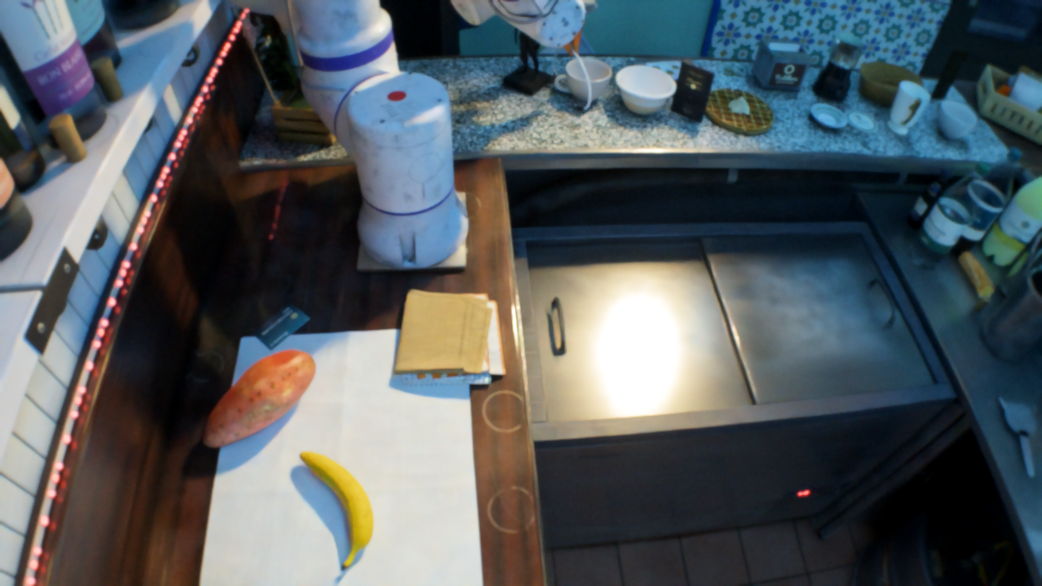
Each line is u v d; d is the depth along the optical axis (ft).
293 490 2.677
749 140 4.360
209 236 3.443
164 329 2.833
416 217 3.245
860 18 8.354
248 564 2.452
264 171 4.052
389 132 2.793
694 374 4.019
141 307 2.609
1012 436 3.549
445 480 2.742
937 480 5.108
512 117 4.412
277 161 4.076
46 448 1.908
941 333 4.094
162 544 2.476
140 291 2.605
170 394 2.853
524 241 4.620
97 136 1.693
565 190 4.634
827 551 5.816
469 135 4.266
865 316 4.284
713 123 4.469
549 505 4.574
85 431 2.037
